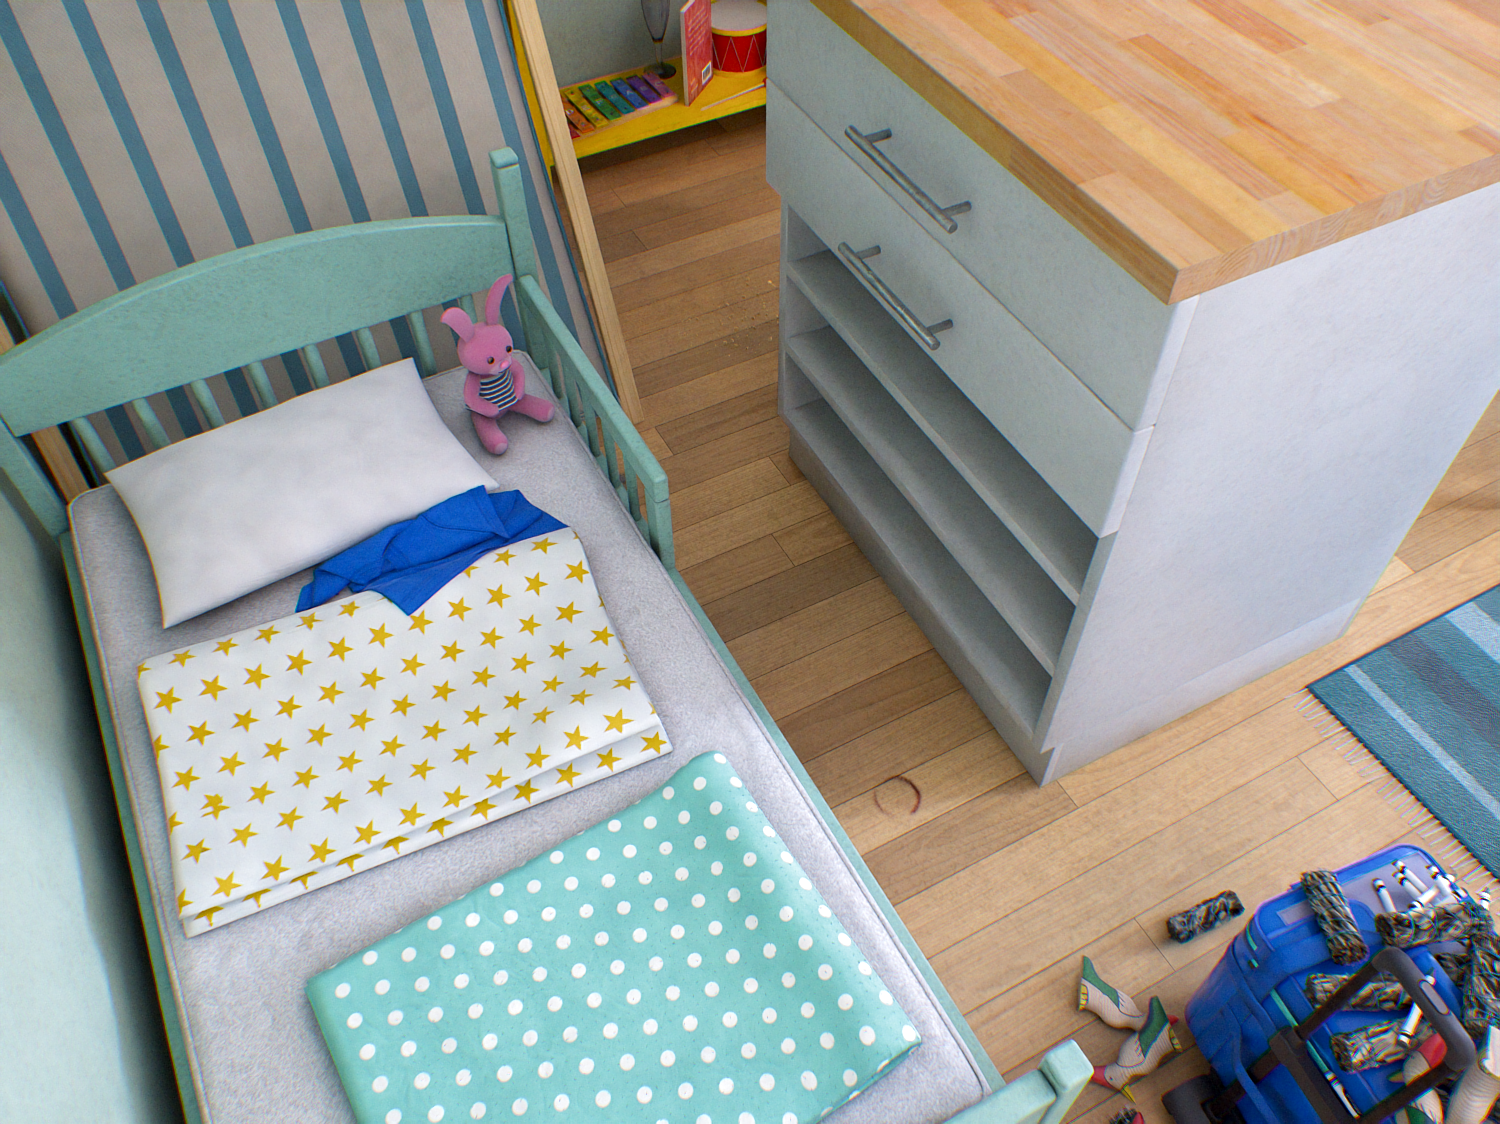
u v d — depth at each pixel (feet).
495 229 5.655
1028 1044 4.931
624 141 8.396
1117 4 4.245
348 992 3.923
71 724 4.967
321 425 5.325
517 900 4.120
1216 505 4.422
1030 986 5.083
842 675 6.103
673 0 8.944
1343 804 5.615
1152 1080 4.837
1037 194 3.715
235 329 5.372
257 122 5.903
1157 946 5.189
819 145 4.984
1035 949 5.185
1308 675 6.079
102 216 5.762
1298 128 3.720
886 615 6.344
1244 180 3.542
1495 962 3.775
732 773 4.358
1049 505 4.877
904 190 4.224
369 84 6.051
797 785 4.529
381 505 5.136
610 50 8.980
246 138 5.915
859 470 6.401
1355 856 5.448
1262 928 4.100
